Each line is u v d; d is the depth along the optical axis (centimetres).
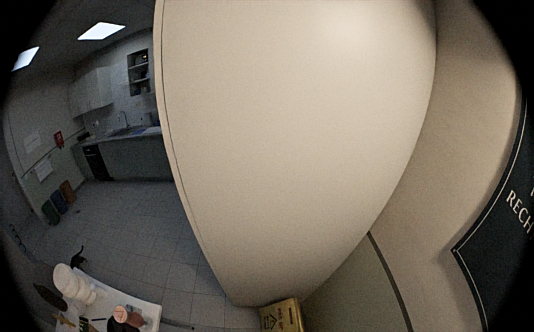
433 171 24.7
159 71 19.6
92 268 95.2
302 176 33.4
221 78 21.7
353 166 32.8
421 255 25.1
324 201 38.3
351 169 33.2
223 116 25.3
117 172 215.6
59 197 126.2
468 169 14.5
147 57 151.2
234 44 18.8
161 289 108.0
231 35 17.8
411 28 13.9
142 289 101.8
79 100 144.2
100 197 191.0
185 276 125.0
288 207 38.5
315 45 19.2
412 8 10.5
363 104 24.8
